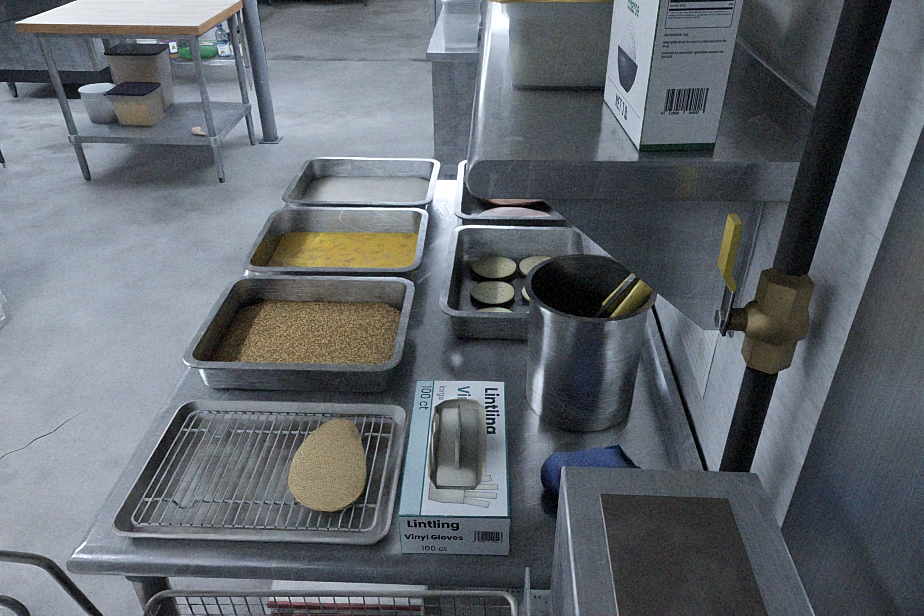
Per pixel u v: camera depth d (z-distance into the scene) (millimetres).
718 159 601
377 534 856
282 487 920
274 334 1166
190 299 2979
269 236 1403
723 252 564
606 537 481
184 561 838
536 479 930
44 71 5162
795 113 631
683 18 559
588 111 711
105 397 2455
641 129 608
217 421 1027
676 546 474
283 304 1245
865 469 518
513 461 957
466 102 3491
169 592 599
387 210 1467
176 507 895
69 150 4434
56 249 3354
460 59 3382
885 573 491
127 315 2881
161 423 1026
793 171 597
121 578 1852
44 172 4139
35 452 2237
